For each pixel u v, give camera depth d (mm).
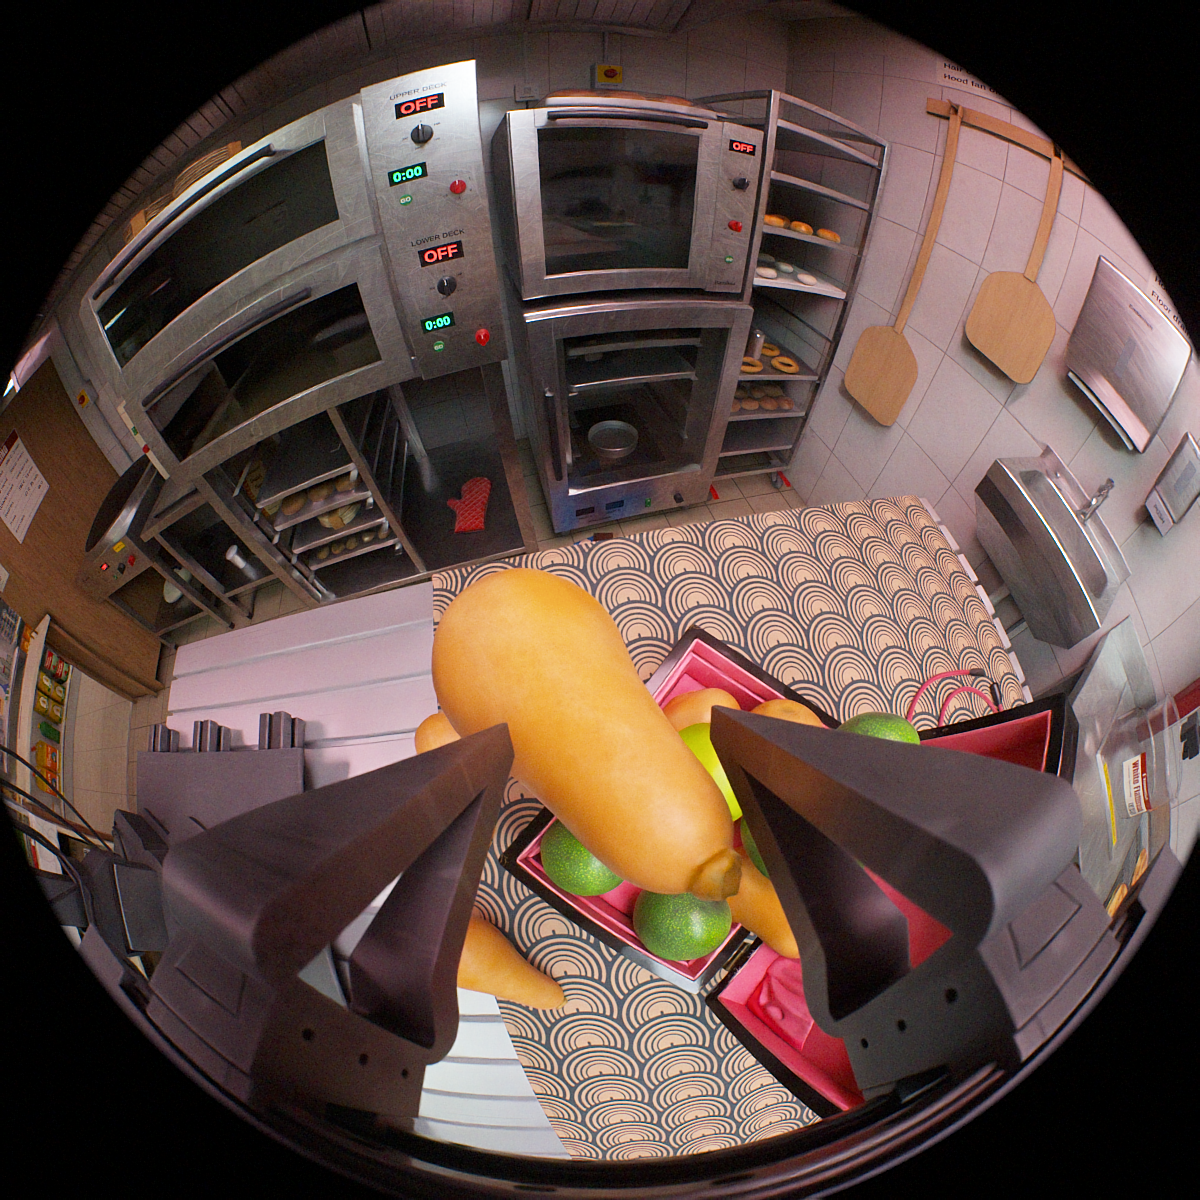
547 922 264
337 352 759
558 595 116
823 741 55
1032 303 349
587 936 258
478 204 452
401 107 211
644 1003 221
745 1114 123
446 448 1731
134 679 1005
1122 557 343
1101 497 354
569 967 241
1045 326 348
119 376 279
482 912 265
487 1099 143
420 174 357
